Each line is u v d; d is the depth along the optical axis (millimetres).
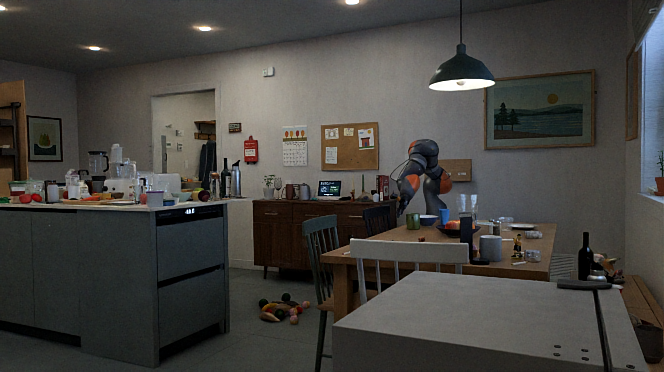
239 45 5294
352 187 4756
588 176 3961
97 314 2938
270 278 5005
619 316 841
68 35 4830
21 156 4904
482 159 4324
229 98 5534
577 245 4016
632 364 638
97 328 2942
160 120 6190
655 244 2523
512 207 4229
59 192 3724
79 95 6655
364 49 4781
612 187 3889
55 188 3385
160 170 6184
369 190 4816
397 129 4663
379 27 4701
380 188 4558
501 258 1946
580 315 849
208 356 2920
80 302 3002
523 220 4193
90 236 2938
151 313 2737
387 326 802
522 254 2029
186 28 4643
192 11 4155
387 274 2020
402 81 4622
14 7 4006
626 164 3785
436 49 4467
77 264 3001
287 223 4741
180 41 5101
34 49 5355
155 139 6108
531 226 2894
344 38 4871
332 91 4954
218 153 5614
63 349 3079
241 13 4224
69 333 3060
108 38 4953
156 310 2757
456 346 720
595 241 3957
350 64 4853
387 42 4673
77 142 6696
